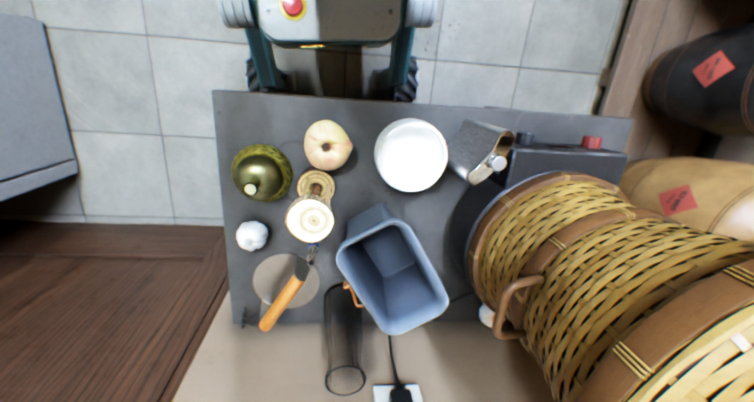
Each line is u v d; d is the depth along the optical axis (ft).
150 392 1.766
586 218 1.319
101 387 1.808
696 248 0.980
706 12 3.231
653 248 1.034
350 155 1.893
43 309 2.336
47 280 2.645
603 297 1.015
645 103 3.511
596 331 0.971
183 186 3.574
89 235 3.316
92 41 3.010
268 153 1.774
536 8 3.284
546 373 1.211
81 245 3.125
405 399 1.711
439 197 2.047
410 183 1.831
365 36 1.849
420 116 1.853
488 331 2.394
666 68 3.081
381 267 2.175
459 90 3.498
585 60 3.518
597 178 1.633
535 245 1.416
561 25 3.365
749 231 2.484
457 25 3.268
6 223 3.418
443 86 3.466
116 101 3.208
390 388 1.852
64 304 2.401
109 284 2.657
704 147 3.727
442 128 1.890
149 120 3.300
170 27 3.031
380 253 2.136
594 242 1.207
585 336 1.013
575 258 1.214
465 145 1.734
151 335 2.142
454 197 2.057
